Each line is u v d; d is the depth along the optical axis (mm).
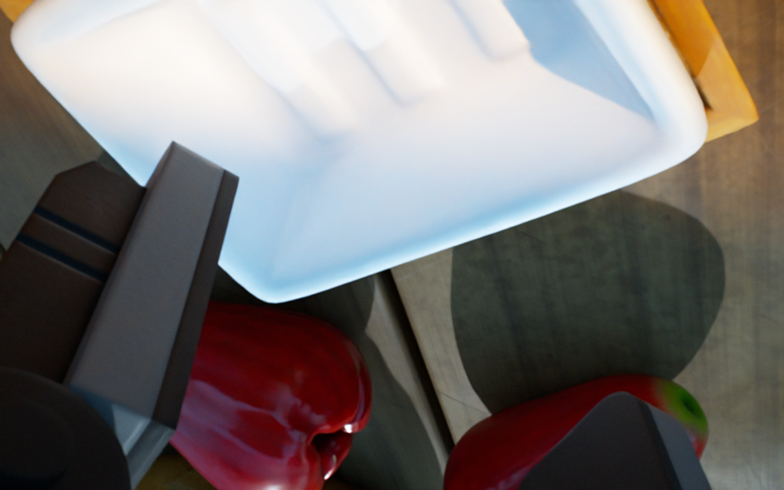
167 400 56
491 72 192
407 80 196
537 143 182
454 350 294
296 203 222
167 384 57
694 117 158
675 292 254
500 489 265
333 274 209
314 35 197
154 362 58
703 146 219
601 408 101
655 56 151
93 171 77
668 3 158
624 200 236
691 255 243
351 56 199
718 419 286
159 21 200
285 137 219
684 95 156
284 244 220
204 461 267
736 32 197
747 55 200
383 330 296
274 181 219
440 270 270
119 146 198
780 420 280
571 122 178
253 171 216
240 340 268
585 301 265
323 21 194
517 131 186
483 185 187
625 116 170
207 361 267
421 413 322
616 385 261
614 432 97
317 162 221
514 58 188
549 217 246
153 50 200
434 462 342
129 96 197
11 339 58
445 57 193
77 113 193
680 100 156
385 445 342
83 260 68
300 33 198
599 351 278
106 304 59
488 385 302
